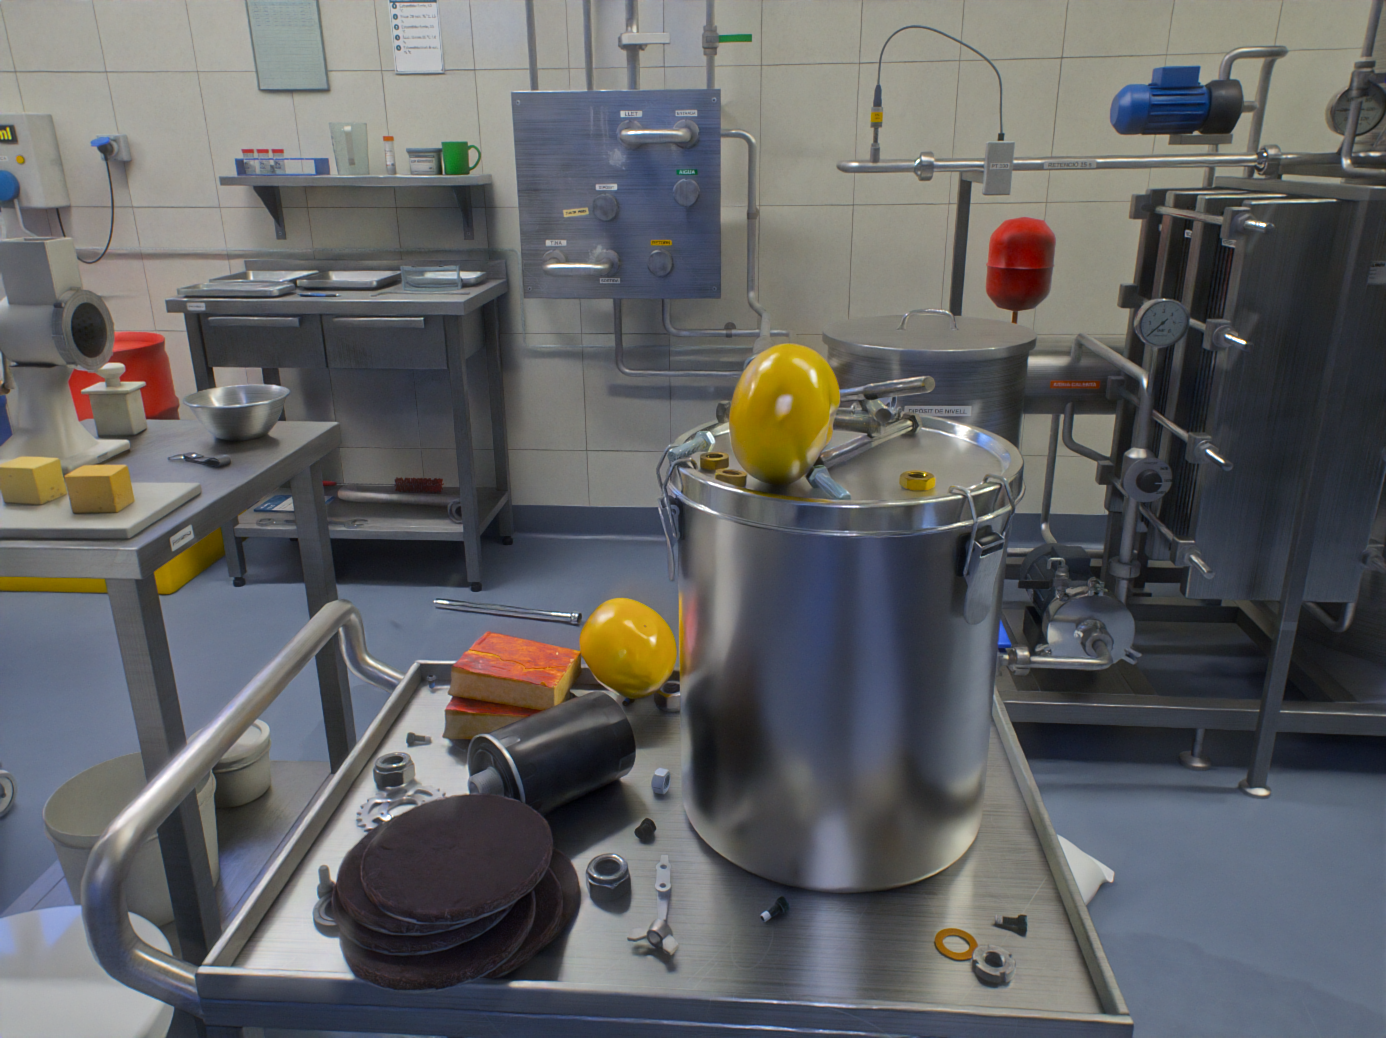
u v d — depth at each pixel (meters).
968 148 3.160
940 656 0.692
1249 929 1.840
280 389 1.751
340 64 3.227
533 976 0.678
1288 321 1.980
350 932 0.665
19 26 3.270
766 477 0.680
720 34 3.112
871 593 0.662
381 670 1.039
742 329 3.299
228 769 1.830
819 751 0.704
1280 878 1.964
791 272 3.322
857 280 3.313
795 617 0.677
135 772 1.706
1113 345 2.657
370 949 0.658
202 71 3.268
